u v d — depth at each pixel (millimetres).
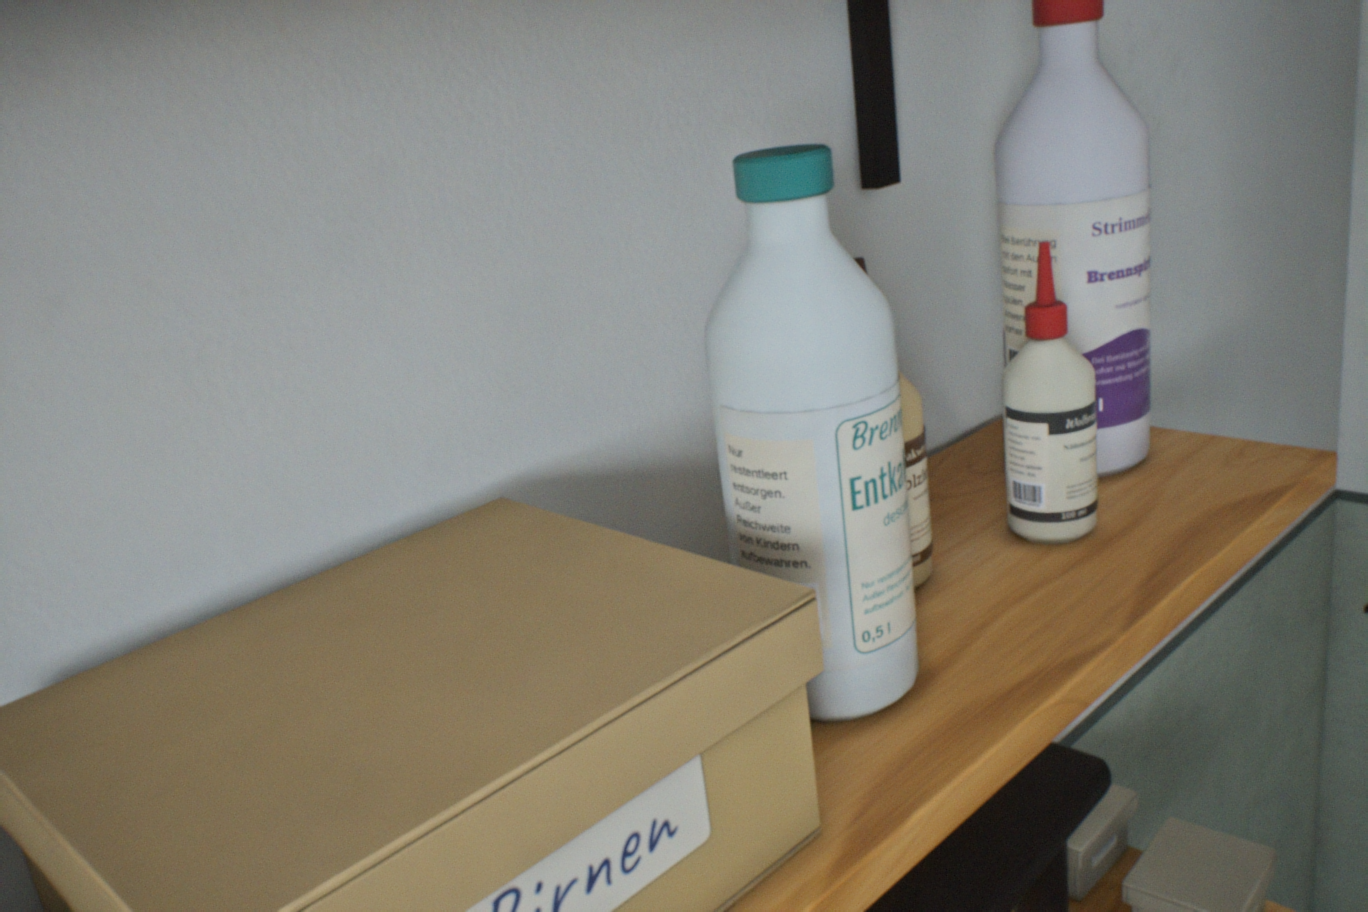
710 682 357
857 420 438
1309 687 1376
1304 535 1286
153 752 341
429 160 489
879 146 664
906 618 478
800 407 434
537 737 324
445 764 317
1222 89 988
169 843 299
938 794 430
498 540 459
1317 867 1499
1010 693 485
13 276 390
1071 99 626
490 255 516
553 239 538
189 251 428
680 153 583
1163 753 1107
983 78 750
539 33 516
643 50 558
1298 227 1148
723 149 603
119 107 405
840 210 673
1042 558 596
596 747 329
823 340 426
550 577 421
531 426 545
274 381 457
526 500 549
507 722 333
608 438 578
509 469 540
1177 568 568
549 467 555
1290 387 1196
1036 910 710
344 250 469
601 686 345
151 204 416
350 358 477
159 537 435
